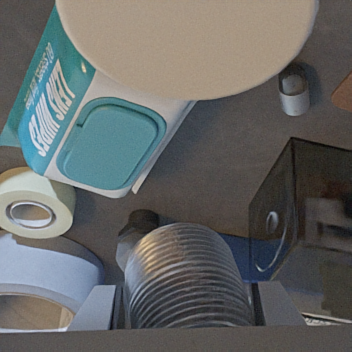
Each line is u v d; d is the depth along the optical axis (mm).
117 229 542
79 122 392
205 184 495
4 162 488
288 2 142
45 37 399
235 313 193
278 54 152
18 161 487
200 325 222
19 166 491
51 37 395
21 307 609
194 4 143
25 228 512
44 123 409
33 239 541
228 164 478
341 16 382
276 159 472
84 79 371
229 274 203
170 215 525
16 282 518
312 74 414
